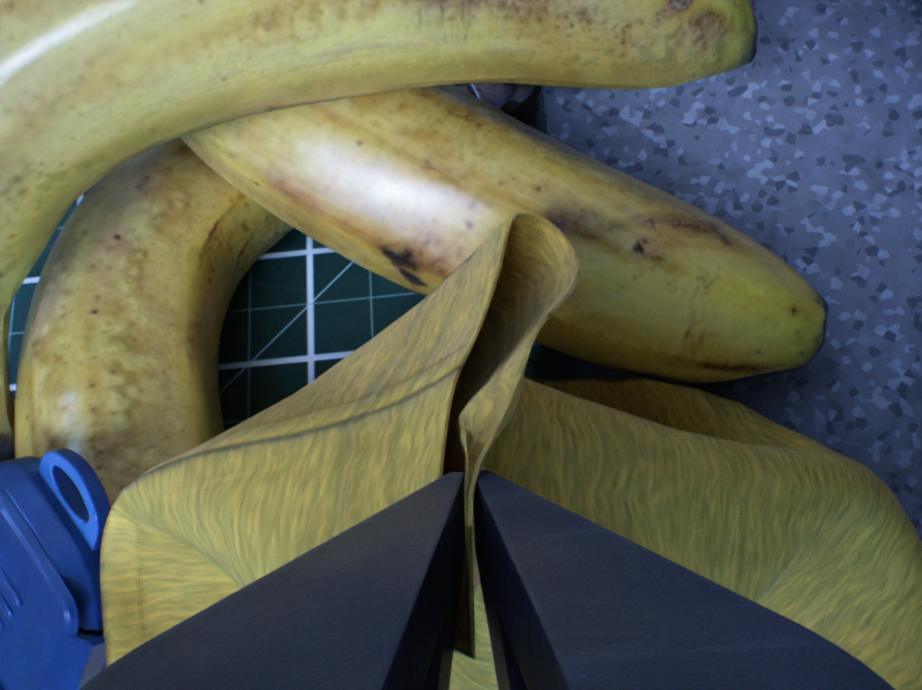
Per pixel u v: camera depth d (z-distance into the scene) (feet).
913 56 0.983
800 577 0.746
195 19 0.651
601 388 0.838
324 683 0.285
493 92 0.937
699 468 0.699
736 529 0.691
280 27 0.667
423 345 0.629
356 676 0.289
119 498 0.640
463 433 0.508
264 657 0.298
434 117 0.768
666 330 0.787
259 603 0.333
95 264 0.808
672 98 0.984
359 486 0.547
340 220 0.770
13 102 0.650
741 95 0.980
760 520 0.698
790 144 0.956
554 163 0.778
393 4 0.682
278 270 0.932
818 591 0.757
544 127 0.969
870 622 0.757
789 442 0.815
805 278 0.905
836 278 0.903
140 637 0.661
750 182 0.944
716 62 0.803
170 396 0.774
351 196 0.765
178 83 0.669
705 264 0.787
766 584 0.699
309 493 0.561
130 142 0.694
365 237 0.771
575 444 0.688
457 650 0.447
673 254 0.781
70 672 0.661
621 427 0.706
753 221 0.929
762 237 0.923
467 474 0.462
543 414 0.697
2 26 0.643
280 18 0.664
